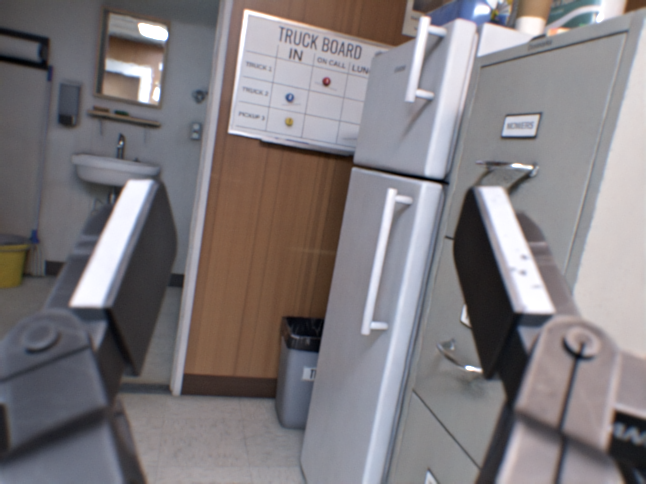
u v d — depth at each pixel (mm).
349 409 1365
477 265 106
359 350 1348
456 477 843
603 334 82
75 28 3207
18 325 80
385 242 1144
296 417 2043
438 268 989
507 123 824
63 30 3193
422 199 1109
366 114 1541
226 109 1989
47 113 3234
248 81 1977
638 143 625
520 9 1143
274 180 2088
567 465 62
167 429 1904
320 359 1686
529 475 61
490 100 886
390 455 1230
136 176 3114
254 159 2052
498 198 108
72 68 3245
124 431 88
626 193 635
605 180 624
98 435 63
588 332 80
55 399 71
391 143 1312
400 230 1187
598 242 639
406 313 1152
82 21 3208
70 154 3337
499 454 69
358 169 1557
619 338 677
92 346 81
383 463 1216
